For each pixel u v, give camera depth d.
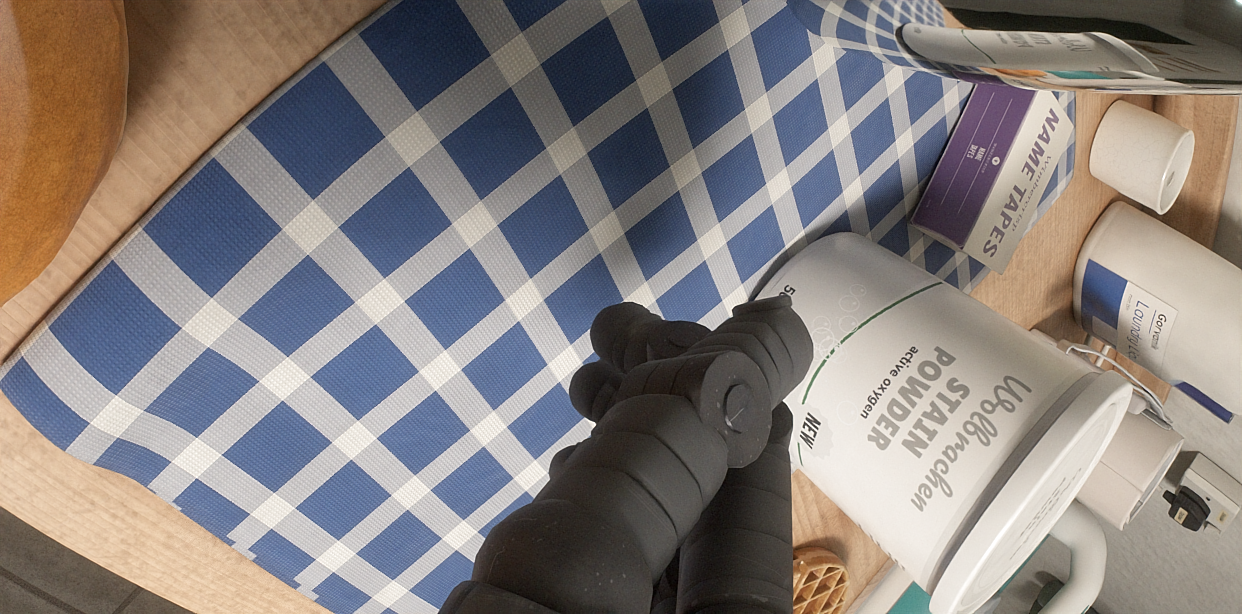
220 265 0.173
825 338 0.276
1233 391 0.438
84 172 0.125
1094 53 0.170
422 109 0.191
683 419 0.104
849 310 0.276
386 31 0.176
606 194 0.240
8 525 1.023
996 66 0.197
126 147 0.154
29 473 0.173
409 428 0.242
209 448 0.201
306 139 0.176
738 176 0.269
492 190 0.216
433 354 0.232
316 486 0.230
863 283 0.281
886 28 0.208
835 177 0.301
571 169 0.227
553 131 0.217
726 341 0.120
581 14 0.202
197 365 0.182
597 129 0.225
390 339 0.221
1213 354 0.439
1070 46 0.172
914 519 0.246
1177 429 0.748
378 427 0.234
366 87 0.180
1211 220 0.505
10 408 0.162
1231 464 0.688
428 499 0.262
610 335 0.163
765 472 0.125
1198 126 0.458
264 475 0.216
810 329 0.281
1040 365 0.241
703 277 0.285
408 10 0.176
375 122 0.185
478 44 0.190
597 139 0.227
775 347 0.121
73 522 0.188
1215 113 0.434
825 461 0.278
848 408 0.265
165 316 0.168
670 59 0.227
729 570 0.108
